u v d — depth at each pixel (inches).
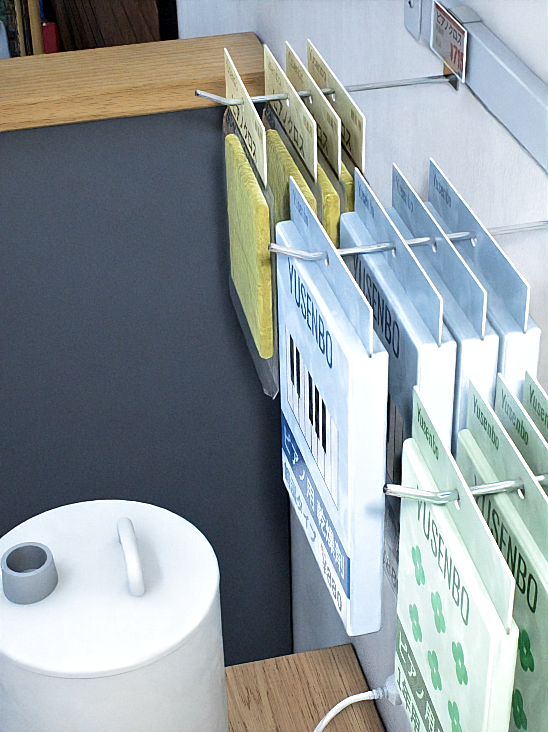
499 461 19.82
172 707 41.58
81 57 52.86
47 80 51.03
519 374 23.73
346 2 40.96
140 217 53.77
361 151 29.09
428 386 23.41
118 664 39.57
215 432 60.46
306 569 62.20
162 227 54.24
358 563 25.33
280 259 26.83
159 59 52.48
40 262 53.83
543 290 29.07
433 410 23.73
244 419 60.43
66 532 44.14
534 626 18.86
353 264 26.50
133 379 57.90
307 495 27.99
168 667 40.60
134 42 91.36
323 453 25.87
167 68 51.70
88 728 40.85
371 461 24.04
